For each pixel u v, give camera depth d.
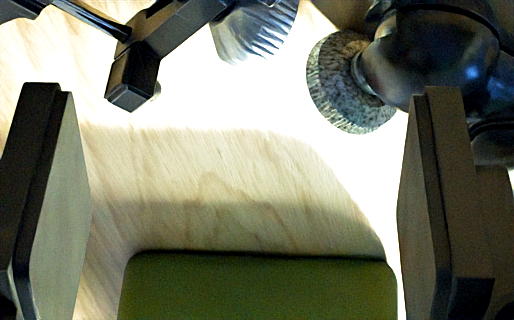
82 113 0.256
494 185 0.152
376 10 0.197
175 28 0.199
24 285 0.136
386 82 0.192
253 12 0.192
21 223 0.139
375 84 0.195
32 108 0.154
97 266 0.338
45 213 0.144
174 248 0.321
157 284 0.312
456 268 0.131
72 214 0.163
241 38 0.193
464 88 0.190
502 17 0.211
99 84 0.244
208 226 0.306
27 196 0.142
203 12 0.193
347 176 0.273
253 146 0.263
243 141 0.261
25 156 0.147
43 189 0.144
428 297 0.139
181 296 0.310
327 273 0.309
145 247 0.322
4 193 0.142
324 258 0.315
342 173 0.271
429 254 0.139
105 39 0.228
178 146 0.266
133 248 0.323
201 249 0.320
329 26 0.217
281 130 0.255
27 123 0.152
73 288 0.164
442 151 0.146
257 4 0.192
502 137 0.197
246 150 0.265
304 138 0.258
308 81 0.209
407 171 0.163
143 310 0.308
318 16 0.215
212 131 0.258
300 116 0.249
